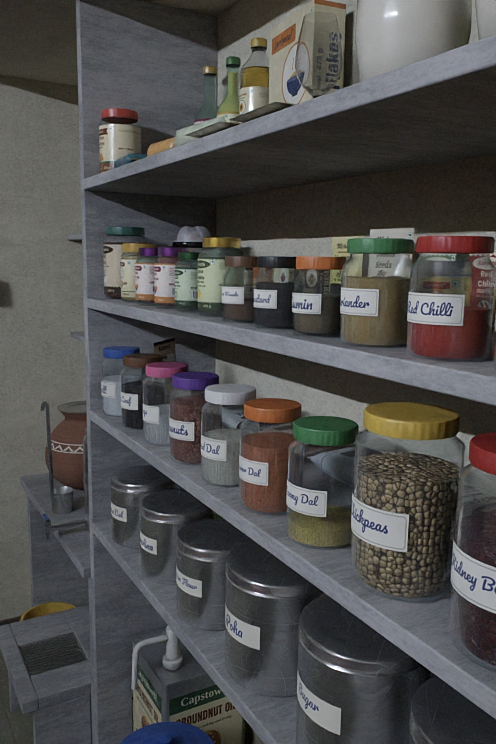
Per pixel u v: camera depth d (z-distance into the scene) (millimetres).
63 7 1640
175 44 1642
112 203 1625
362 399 1289
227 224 1720
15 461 2485
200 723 1681
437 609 729
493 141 877
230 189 1518
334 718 849
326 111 740
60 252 2450
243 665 1053
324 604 953
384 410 768
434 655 650
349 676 831
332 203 1328
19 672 1904
